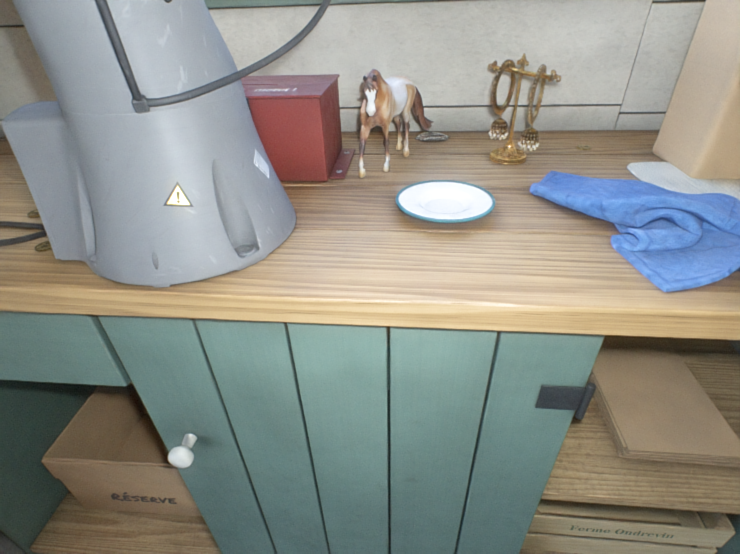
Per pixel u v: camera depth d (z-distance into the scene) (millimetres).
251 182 435
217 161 402
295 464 607
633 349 832
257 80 664
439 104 814
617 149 712
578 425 723
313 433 557
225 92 395
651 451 655
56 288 419
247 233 449
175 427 581
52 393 1007
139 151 369
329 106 628
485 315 385
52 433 1010
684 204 437
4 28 809
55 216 438
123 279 414
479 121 825
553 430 508
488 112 814
